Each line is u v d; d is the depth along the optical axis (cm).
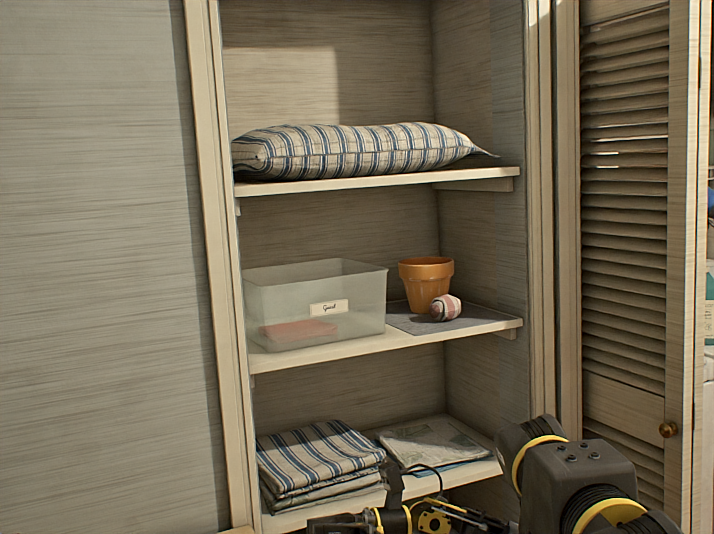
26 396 127.3
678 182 146.8
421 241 201.5
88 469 133.2
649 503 165.3
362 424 201.1
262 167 143.5
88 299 129.5
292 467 164.6
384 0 188.1
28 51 120.8
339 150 148.5
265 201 181.8
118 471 135.5
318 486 158.7
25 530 130.1
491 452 179.3
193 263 136.4
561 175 166.6
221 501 144.6
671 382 154.6
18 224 123.4
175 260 135.0
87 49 124.4
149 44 128.4
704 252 149.4
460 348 199.8
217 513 144.6
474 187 180.5
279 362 147.2
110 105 127.0
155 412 137.0
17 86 120.8
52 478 130.9
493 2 167.5
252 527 146.7
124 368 133.6
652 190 153.8
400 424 204.4
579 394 177.4
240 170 160.0
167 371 136.9
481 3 171.8
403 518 112.1
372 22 187.5
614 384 170.3
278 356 150.0
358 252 194.1
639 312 162.1
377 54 189.2
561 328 172.2
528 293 169.2
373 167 153.5
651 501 165.3
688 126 143.2
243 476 144.5
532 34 158.9
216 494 144.0
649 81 152.5
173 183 133.1
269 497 158.8
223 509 145.0
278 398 189.9
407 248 200.0
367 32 187.3
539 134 163.3
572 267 171.9
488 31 170.6
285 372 189.8
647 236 155.8
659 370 159.2
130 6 126.3
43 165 123.9
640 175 156.4
